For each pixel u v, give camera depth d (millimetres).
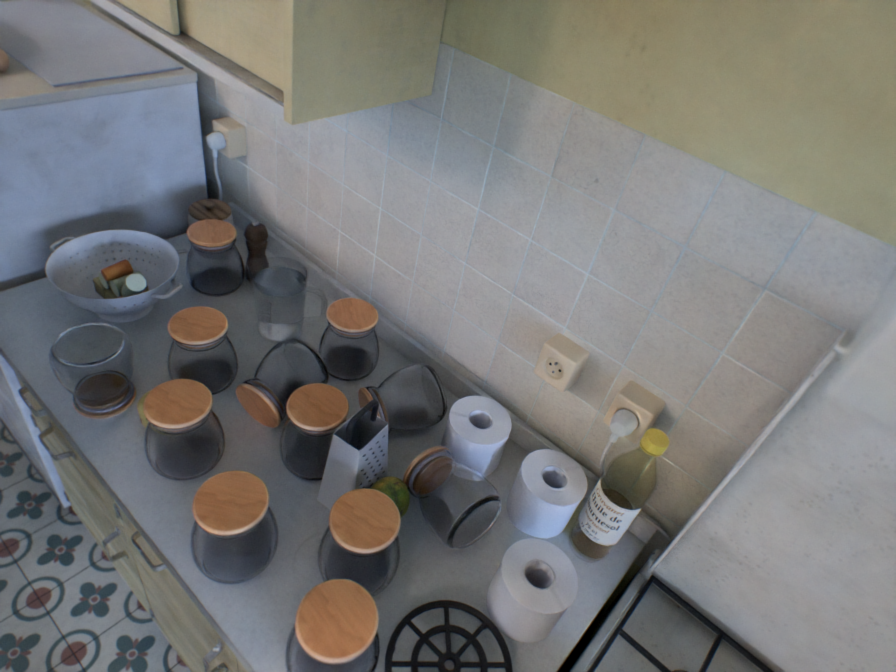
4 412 1736
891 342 260
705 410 869
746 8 635
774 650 871
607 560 1002
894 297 292
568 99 812
